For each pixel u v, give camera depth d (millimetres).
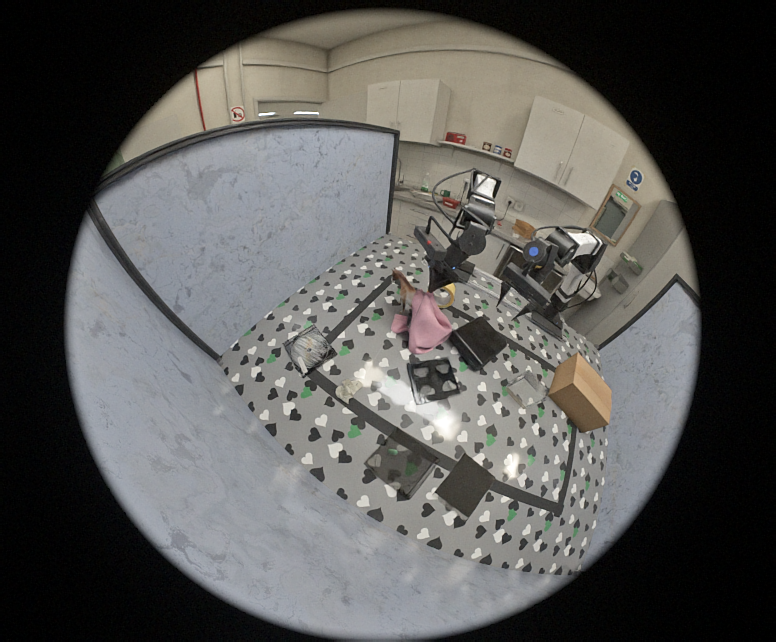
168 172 140
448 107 983
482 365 489
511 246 1214
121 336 90
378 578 92
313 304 646
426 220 1578
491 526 247
